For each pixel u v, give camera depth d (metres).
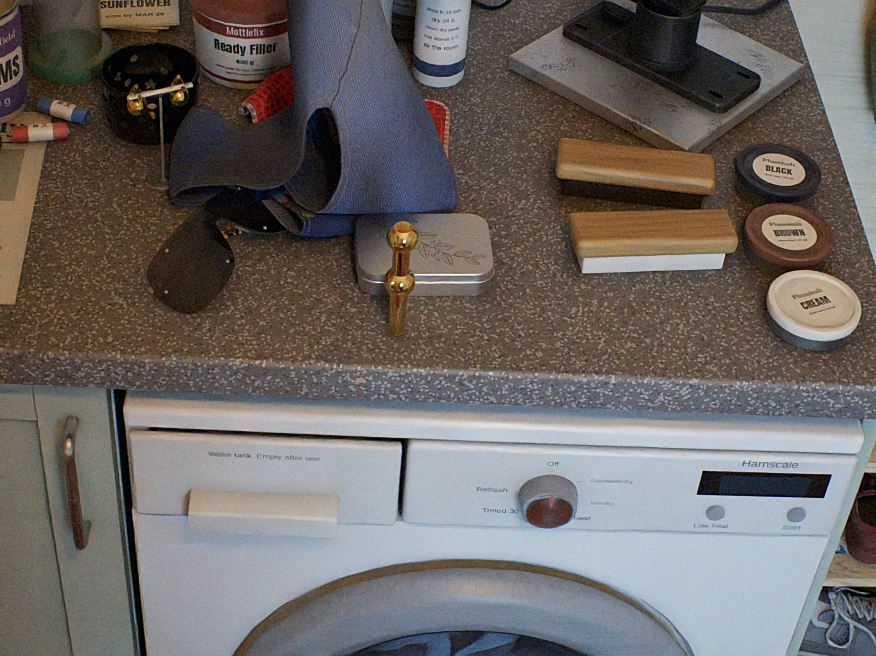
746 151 1.457
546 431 1.312
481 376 1.259
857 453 1.374
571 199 1.423
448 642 1.837
